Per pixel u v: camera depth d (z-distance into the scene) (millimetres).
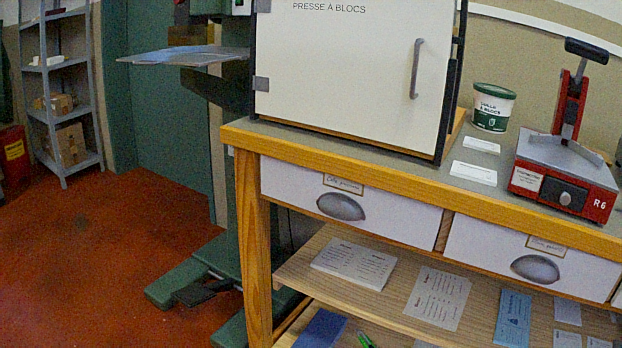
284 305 1371
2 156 2004
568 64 814
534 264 488
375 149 654
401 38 529
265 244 882
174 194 2226
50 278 1383
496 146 698
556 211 466
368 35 556
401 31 525
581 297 462
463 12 521
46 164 2285
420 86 543
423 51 519
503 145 729
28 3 1982
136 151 2503
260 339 1012
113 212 1979
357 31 563
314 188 695
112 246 1687
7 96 2059
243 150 757
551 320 746
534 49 864
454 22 513
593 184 407
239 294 1483
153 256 1657
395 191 576
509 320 759
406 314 823
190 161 2184
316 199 702
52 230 1733
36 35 2180
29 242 1594
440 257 621
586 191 415
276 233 1553
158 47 1991
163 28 1913
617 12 640
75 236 1718
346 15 562
